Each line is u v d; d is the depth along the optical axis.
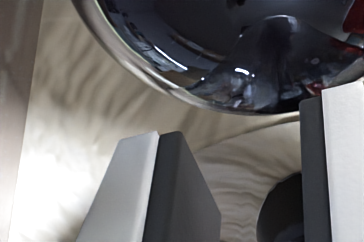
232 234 0.123
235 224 0.124
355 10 0.088
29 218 0.145
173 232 0.061
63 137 0.134
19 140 0.134
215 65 0.090
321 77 0.094
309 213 0.057
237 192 0.128
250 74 0.091
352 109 0.064
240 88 0.093
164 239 0.059
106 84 0.128
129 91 0.129
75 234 0.148
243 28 0.087
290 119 0.136
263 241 0.120
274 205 0.124
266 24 0.086
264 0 0.085
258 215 0.123
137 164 0.066
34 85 0.127
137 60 0.095
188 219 0.065
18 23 0.120
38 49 0.123
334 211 0.056
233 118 0.134
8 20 0.120
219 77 0.092
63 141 0.134
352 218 0.055
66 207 0.144
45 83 0.127
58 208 0.144
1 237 0.148
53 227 0.147
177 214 0.063
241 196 0.127
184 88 0.096
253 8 0.085
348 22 0.089
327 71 0.093
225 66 0.090
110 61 0.125
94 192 0.142
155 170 0.065
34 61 0.125
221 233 0.124
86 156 0.137
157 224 0.060
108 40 0.096
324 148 0.062
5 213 0.144
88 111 0.131
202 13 0.086
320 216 0.056
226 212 0.126
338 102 0.065
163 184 0.064
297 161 0.129
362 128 0.062
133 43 0.092
